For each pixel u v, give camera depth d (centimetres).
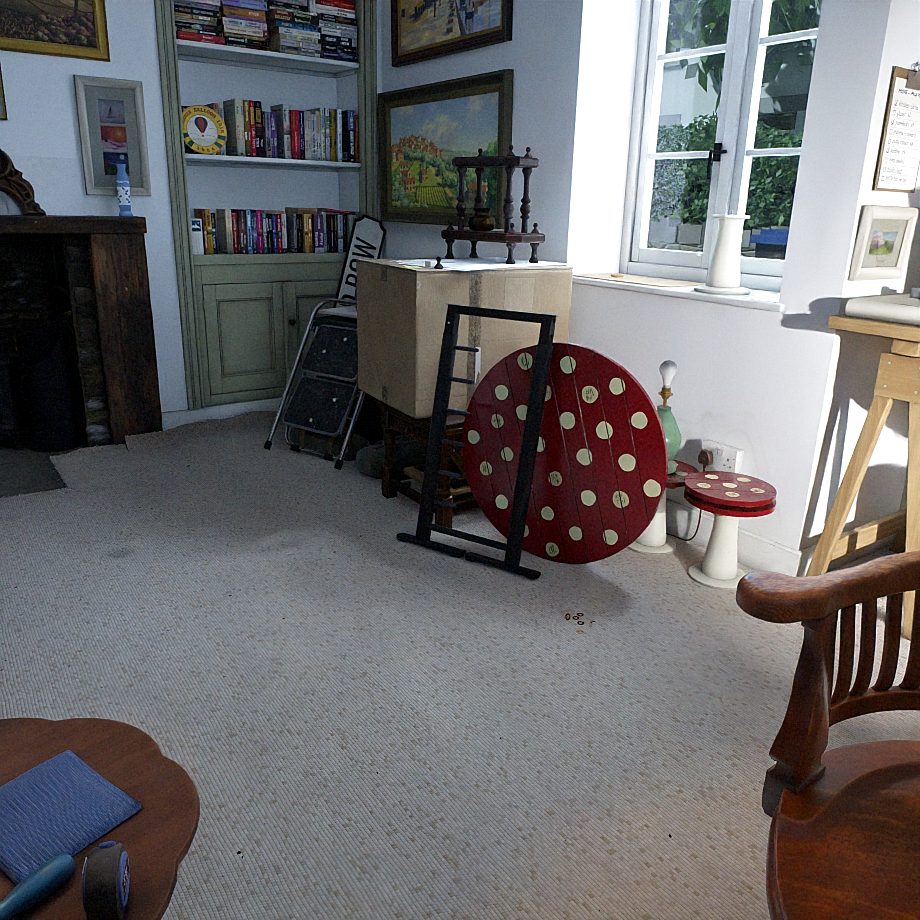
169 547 266.2
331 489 323.8
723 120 281.4
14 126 320.4
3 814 94.4
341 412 353.0
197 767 163.8
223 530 281.0
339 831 148.2
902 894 82.9
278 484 327.8
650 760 169.8
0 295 379.4
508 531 271.2
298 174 424.9
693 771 166.8
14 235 376.9
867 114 210.0
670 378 258.7
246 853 142.6
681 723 182.3
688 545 279.4
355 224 417.4
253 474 338.8
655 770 166.8
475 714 183.6
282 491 320.1
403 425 297.3
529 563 262.0
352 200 429.5
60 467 338.8
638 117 310.9
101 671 195.8
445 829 149.5
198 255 377.2
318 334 374.5
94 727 111.4
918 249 242.6
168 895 84.6
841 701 97.7
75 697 185.3
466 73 348.3
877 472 267.0
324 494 318.1
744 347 253.4
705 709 187.7
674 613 232.1
